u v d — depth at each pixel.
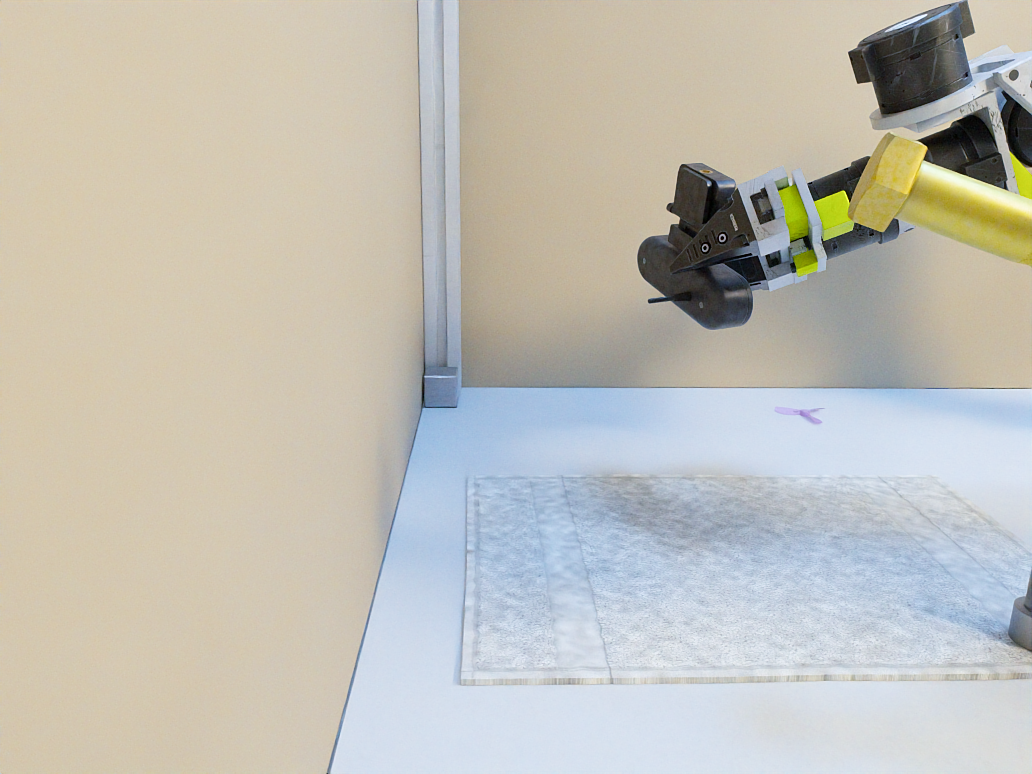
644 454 0.772
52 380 0.140
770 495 0.674
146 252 0.178
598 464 0.746
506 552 0.575
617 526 0.616
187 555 0.203
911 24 0.527
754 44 0.883
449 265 0.897
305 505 0.332
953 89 0.529
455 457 0.759
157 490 0.184
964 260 0.954
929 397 0.959
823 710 0.423
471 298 0.949
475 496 0.665
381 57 0.559
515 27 0.871
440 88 0.856
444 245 0.900
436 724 0.410
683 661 0.455
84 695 0.151
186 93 0.201
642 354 0.973
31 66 0.133
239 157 0.244
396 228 0.651
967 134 0.547
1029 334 0.981
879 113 0.569
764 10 0.874
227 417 0.233
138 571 0.174
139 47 0.174
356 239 0.457
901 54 0.527
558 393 0.958
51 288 0.139
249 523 0.255
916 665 0.454
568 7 0.867
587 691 0.436
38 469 0.136
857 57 0.543
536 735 0.403
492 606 0.507
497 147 0.904
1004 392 0.982
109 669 0.161
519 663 0.452
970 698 0.434
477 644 0.469
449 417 0.869
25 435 0.132
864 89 0.899
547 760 0.387
